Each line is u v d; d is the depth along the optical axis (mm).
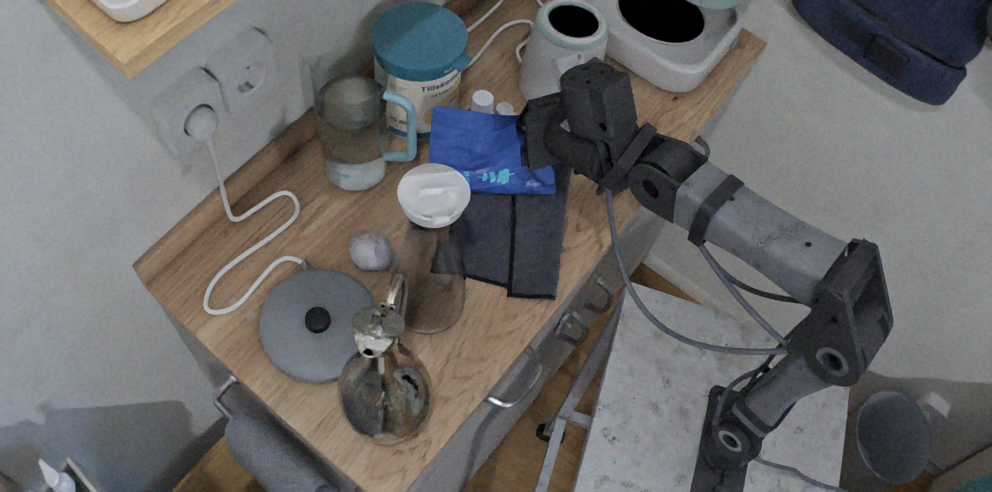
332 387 897
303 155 1064
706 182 726
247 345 908
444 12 1022
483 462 1630
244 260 967
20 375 786
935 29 1031
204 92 785
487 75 1187
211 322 916
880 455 1819
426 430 886
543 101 882
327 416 877
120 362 991
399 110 1043
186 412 1264
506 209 1059
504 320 974
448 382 921
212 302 930
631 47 1187
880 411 1759
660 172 733
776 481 999
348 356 902
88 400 961
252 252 974
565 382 1882
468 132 978
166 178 866
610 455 993
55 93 624
